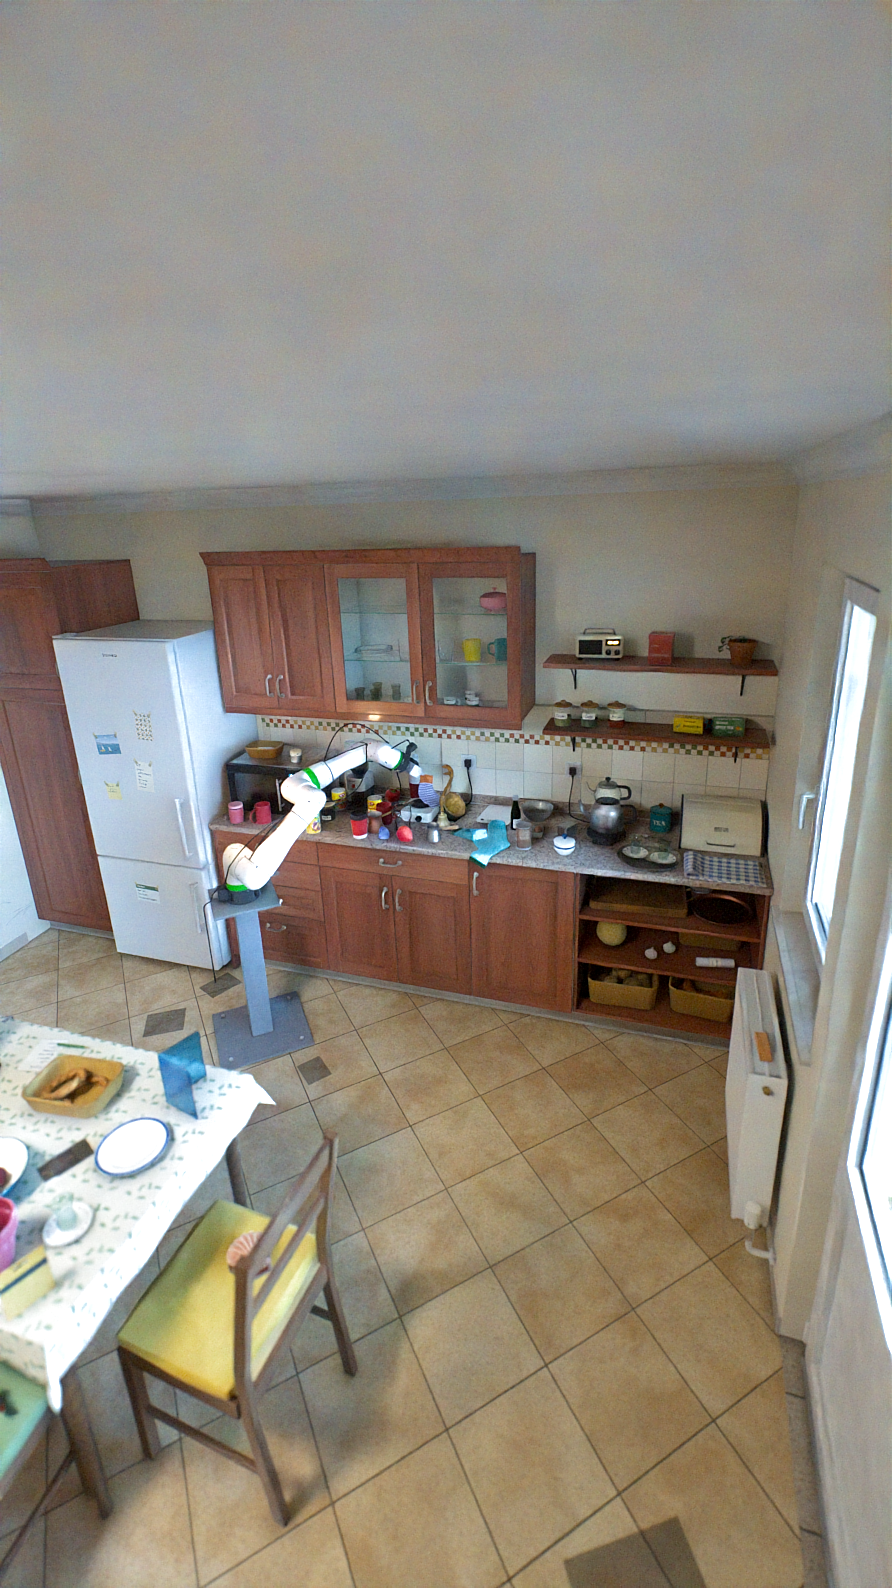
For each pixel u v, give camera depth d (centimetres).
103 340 57.4
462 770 386.9
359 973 378.6
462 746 382.6
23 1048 240.8
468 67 23.6
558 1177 273.1
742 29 22.2
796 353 72.7
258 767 374.8
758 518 307.2
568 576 339.1
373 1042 346.1
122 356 63.3
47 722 392.3
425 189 32.5
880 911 170.9
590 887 353.4
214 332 56.2
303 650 357.9
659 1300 229.8
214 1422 202.9
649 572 327.5
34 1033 247.7
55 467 185.5
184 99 24.8
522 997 351.2
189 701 359.4
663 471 305.9
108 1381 213.5
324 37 21.9
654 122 27.5
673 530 318.9
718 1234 249.8
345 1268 243.0
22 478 224.7
